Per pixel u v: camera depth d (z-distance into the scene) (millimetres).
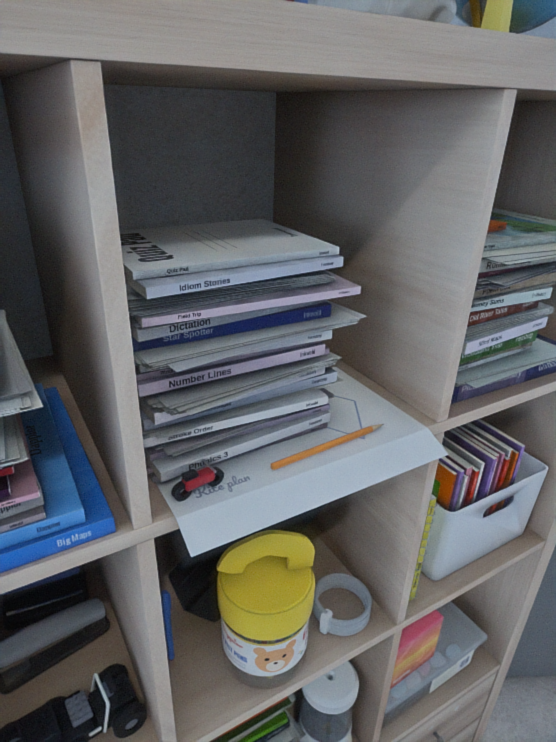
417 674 1013
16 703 638
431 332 565
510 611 1017
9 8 249
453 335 539
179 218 753
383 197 585
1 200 631
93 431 518
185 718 628
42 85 357
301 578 637
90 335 407
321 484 495
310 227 722
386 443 547
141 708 604
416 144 528
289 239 501
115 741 603
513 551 883
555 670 1436
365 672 858
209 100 706
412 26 362
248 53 314
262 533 613
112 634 725
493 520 824
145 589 461
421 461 542
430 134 510
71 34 266
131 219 719
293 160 723
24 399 353
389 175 570
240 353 472
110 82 561
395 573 722
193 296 429
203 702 645
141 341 427
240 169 769
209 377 462
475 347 576
